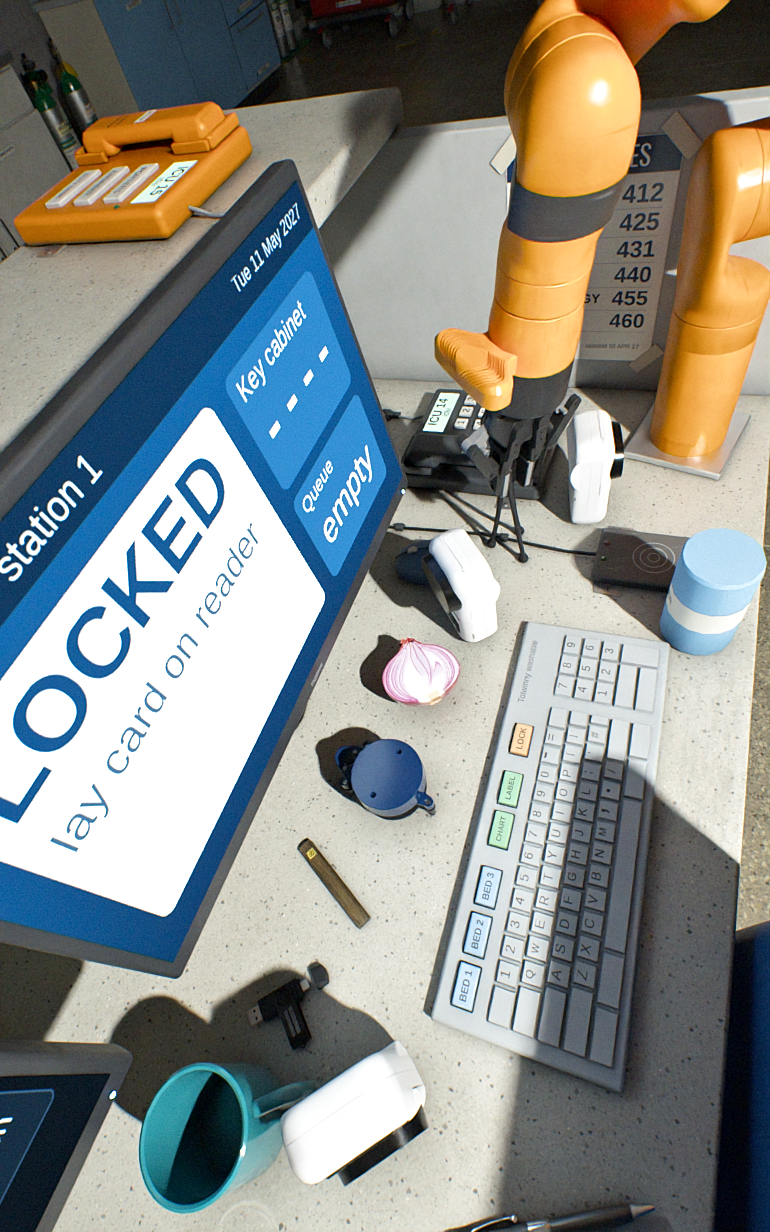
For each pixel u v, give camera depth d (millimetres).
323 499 531
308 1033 514
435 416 883
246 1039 522
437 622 720
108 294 555
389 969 530
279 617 495
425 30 4659
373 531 621
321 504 529
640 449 793
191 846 436
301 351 476
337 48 4879
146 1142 421
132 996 560
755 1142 432
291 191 442
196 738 426
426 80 4022
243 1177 417
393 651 710
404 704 633
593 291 782
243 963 556
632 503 760
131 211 579
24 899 323
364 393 570
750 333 640
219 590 427
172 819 415
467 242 788
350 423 555
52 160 2984
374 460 604
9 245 2871
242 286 409
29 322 556
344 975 534
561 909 518
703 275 594
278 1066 507
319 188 603
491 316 486
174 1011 546
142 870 396
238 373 417
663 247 714
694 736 587
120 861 379
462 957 513
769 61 3116
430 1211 439
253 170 654
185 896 437
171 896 424
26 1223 353
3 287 615
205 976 557
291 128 704
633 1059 463
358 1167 413
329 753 655
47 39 3380
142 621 370
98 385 325
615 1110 449
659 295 759
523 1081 469
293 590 508
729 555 549
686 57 3360
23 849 319
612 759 577
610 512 759
